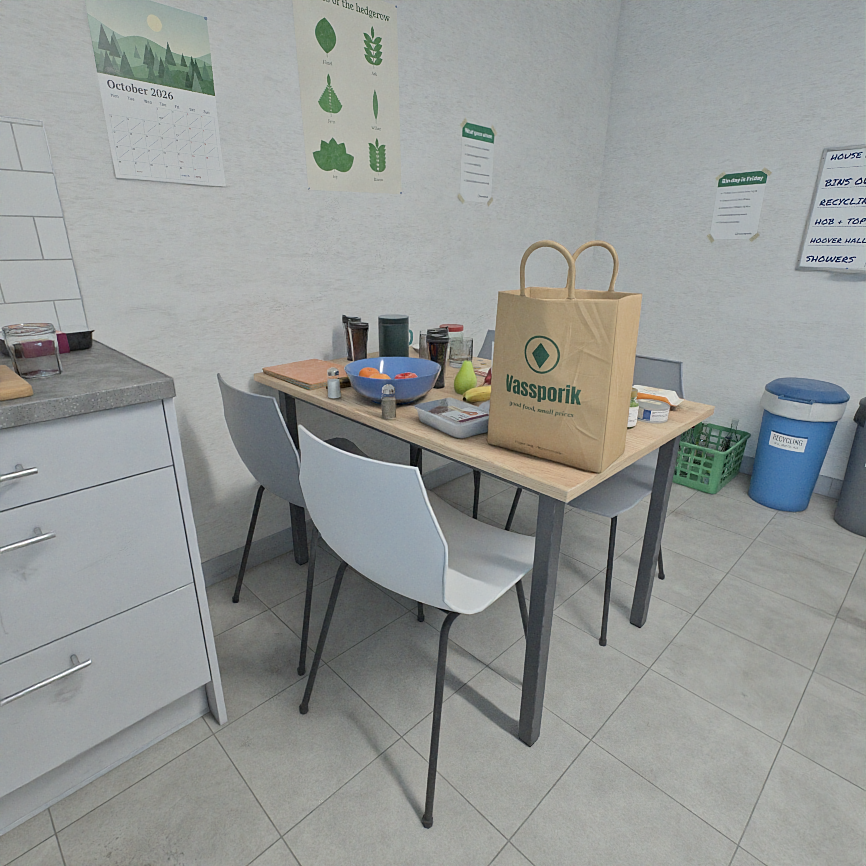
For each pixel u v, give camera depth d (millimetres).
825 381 2459
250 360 1775
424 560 957
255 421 1344
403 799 1162
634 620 1680
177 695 1224
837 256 2313
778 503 2403
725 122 2497
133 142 1388
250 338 1755
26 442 893
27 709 1003
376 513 974
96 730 1109
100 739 1120
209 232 1579
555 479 993
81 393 915
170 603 1153
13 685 975
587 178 2883
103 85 1314
